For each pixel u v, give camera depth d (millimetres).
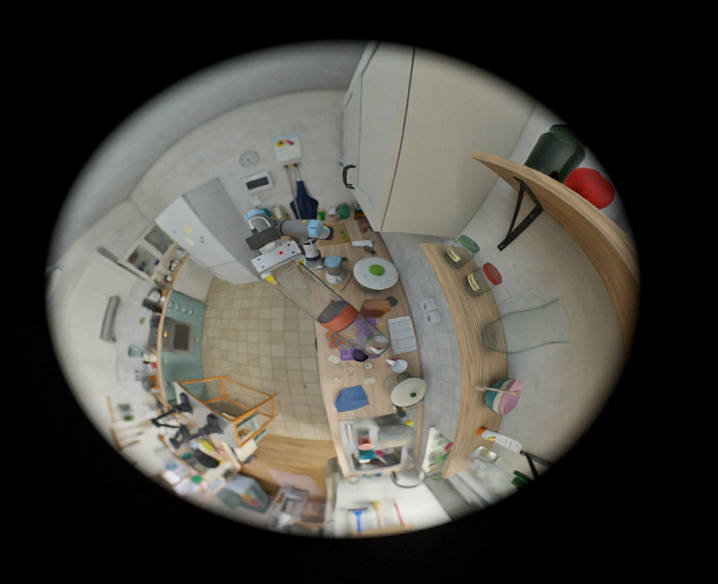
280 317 1661
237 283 1841
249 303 1752
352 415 460
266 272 299
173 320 873
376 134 114
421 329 660
